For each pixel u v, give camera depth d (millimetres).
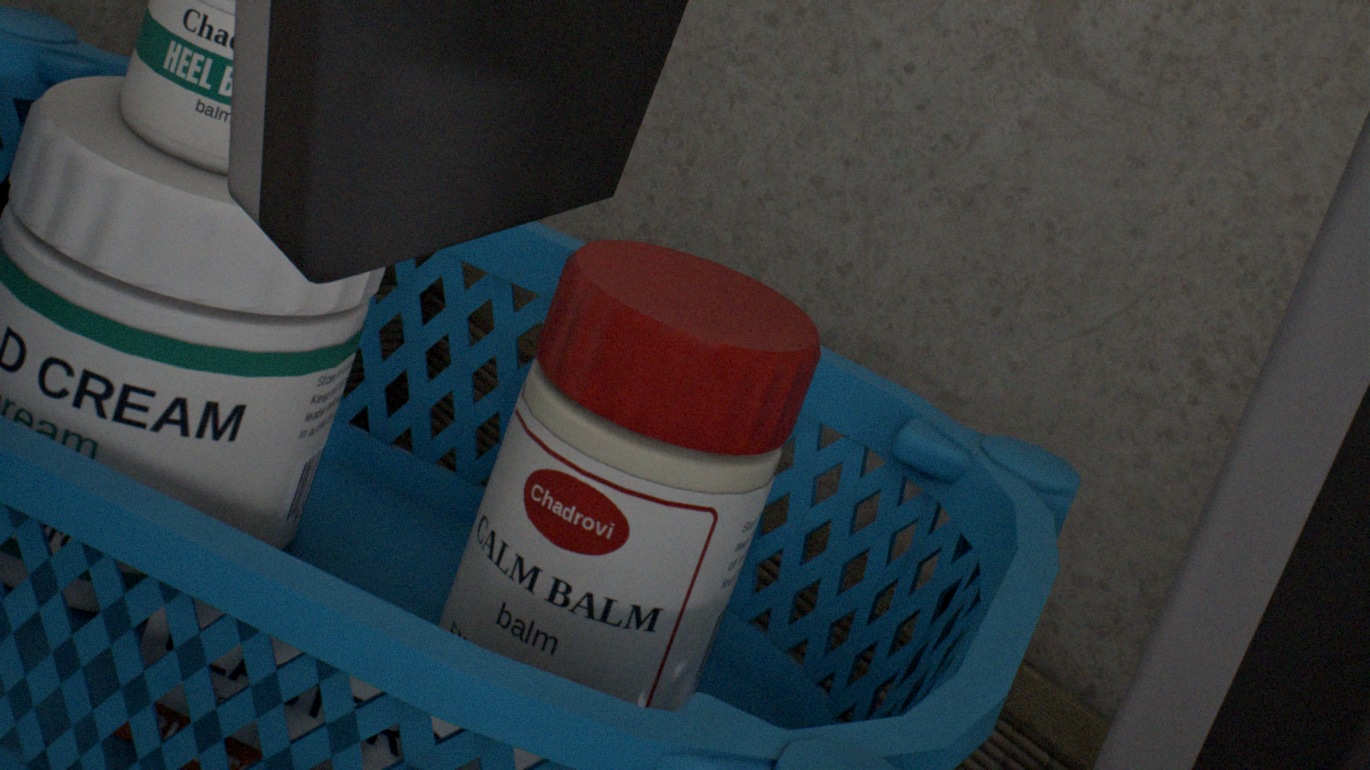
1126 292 555
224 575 315
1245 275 533
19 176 416
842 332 613
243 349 410
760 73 643
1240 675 64
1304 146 527
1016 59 584
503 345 518
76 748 345
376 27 96
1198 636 65
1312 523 60
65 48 532
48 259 406
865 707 457
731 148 647
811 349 420
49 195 407
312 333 419
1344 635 61
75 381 404
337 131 99
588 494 407
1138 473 547
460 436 517
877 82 614
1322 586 61
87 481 322
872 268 608
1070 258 567
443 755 323
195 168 414
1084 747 540
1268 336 528
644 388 403
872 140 613
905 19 610
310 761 330
